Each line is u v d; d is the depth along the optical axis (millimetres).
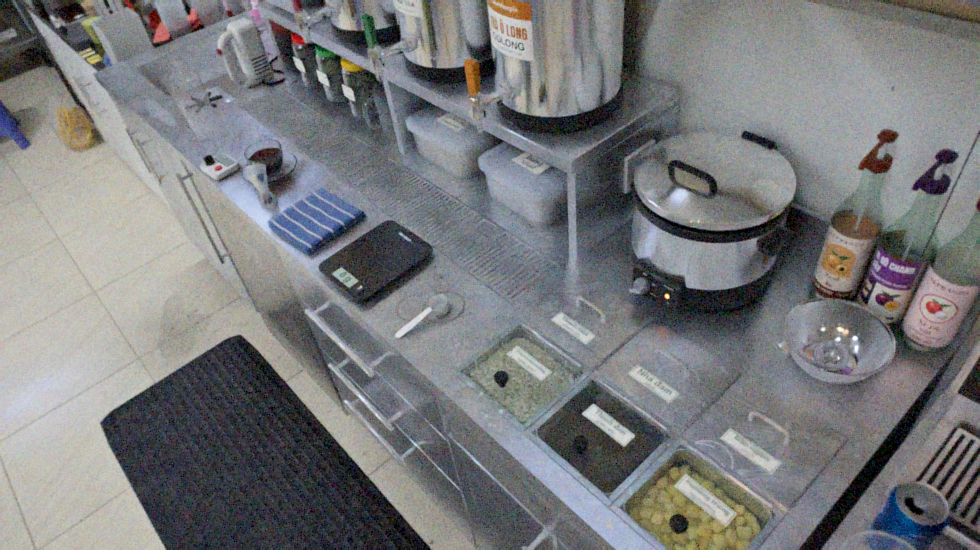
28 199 3328
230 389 2313
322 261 1399
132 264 2871
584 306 1246
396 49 1377
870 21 985
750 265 1117
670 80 1320
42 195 3340
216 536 1929
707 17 1184
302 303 1700
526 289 1302
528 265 1349
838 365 1095
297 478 2035
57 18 2862
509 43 1158
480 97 1161
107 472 2133
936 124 991
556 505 1016
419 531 1880
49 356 2532
